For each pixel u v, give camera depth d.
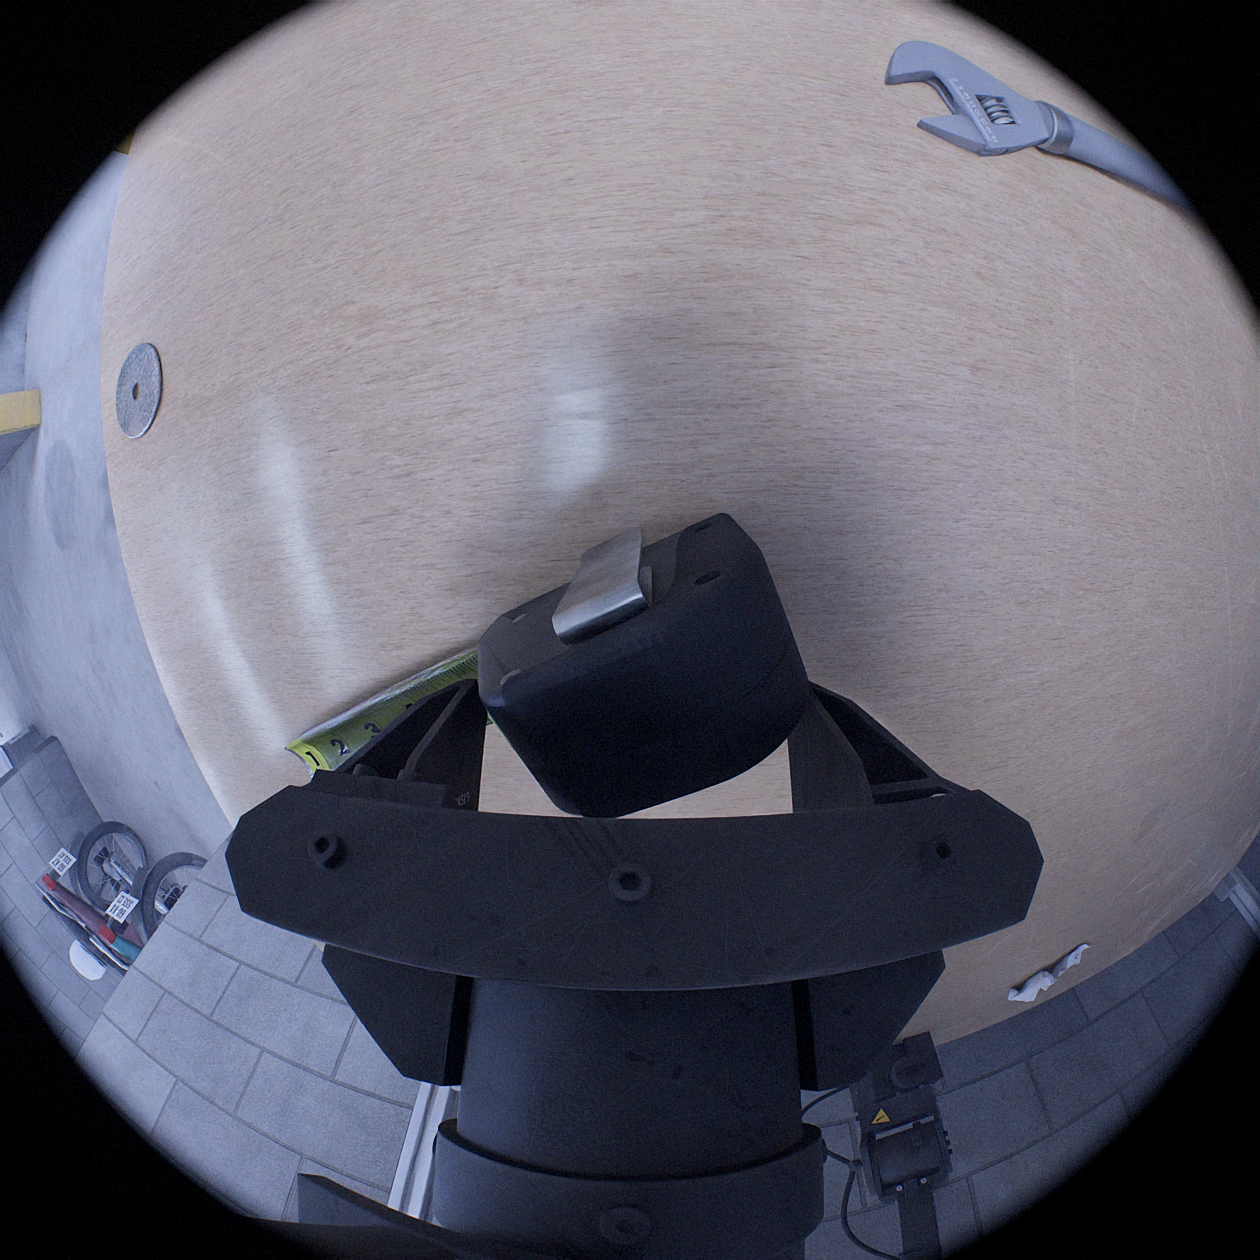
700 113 0.101
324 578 0.173
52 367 0.695
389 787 0.061
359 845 0.051
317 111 0.090
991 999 0.330
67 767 1.499
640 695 0.094
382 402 0.147
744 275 0.127
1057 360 0.123
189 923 0.814
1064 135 0.062
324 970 0.810
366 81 0.087
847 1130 0.471
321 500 0.161
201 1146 0.269
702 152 0.109
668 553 0.139
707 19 0.077
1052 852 0.227
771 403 0.144
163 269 0.113
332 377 0.143
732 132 0.104
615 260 0.127
